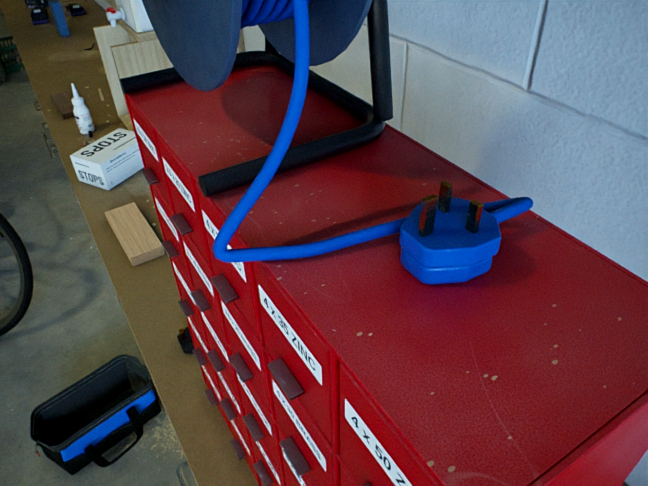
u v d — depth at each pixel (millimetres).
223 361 566
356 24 348
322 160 384
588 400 216
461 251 257
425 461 197
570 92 547
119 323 2134
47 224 2709
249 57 538
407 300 266
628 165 518
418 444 202
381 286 275
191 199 406
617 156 525
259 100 476
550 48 548
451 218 276
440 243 260
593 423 207
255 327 370
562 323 251
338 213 329
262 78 520
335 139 379
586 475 228
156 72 499
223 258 285
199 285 524
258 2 344
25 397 1850
